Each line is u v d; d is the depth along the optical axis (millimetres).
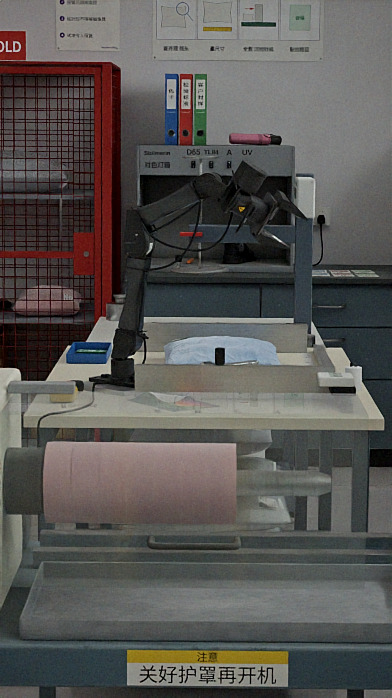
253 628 2226
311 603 2404
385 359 7081
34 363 7769
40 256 6941
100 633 2228
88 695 4303
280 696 4307
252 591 2463
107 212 6909
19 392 2390
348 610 2371
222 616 2337
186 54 7560
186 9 7531
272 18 7536
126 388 4272
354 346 7073
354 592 2462
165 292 7044
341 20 7539
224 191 4176
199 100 7185
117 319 5996
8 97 7564
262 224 4206
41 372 7775
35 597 2414
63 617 2326
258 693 4329
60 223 6877
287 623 2225
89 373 4613
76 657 2212
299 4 7526
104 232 6921
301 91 7585
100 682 2217
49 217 6932
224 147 7146
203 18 7537
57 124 7580
